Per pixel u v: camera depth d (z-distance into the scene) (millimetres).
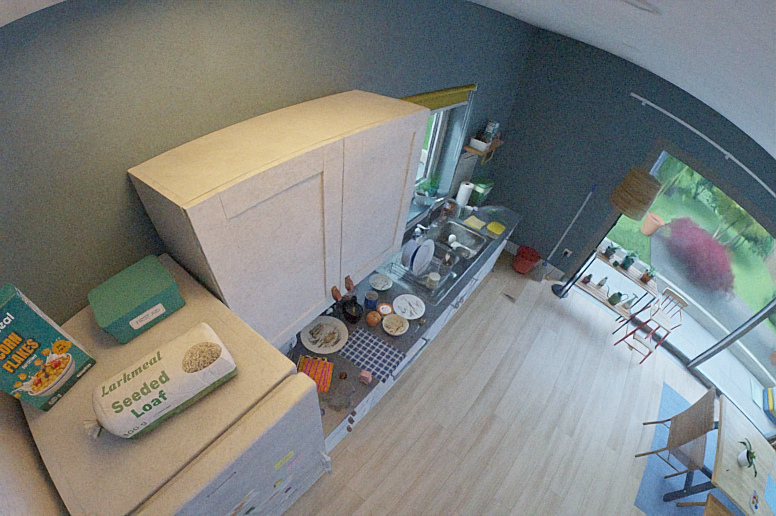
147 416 510
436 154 2256
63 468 498
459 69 1398
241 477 655
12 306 411
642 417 2328
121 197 678
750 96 214
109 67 441
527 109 2327
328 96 947
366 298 1848
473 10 1089
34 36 271
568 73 1819
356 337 1790
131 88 513
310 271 1024
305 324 1218
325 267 1068
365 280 2055
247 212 662
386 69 1048
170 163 645
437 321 2166
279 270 891
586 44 1516
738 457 1300
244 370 655
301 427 776
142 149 639
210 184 575
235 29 572
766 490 1033
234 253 700
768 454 1224
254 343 694
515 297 3178
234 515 857
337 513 1997
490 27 1292
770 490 1014
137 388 496
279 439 692
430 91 1404
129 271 701
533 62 1950
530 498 2007
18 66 291
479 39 1313
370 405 2190
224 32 560
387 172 990
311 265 1006
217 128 758
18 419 602
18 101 341
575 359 2730
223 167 618
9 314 411
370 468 2191
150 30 439
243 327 719
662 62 597
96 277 751
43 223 547
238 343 694
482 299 3148
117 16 364
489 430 2349
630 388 2520
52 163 486
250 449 581
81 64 391
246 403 612
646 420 2306
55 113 422
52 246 597
